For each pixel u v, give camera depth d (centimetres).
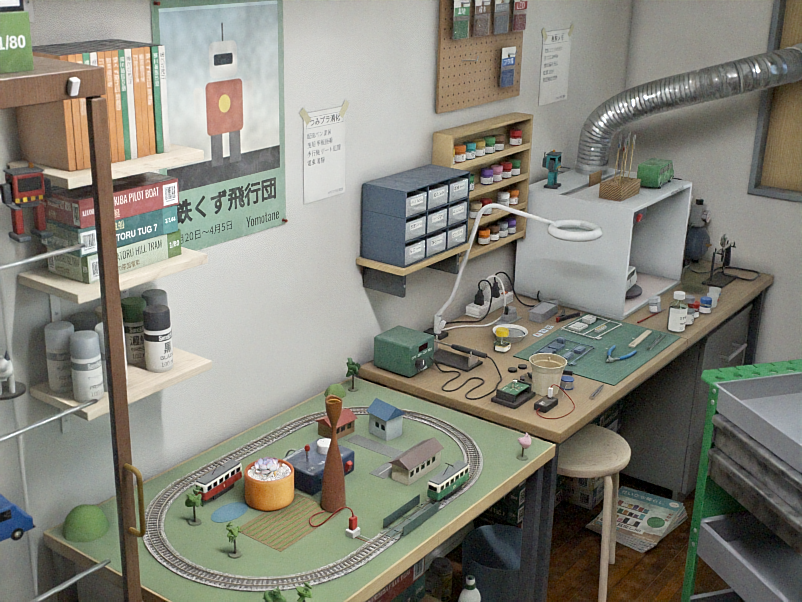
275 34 227.6
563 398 262.8
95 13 190.1
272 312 247.5
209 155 219.9
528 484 246.9
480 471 230.9
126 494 175.0
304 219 249.4
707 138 361.5
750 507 249.2
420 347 271.9
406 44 266.2
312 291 257.8
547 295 327.5
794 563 268.3
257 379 248.5
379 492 222.1
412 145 278.0
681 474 349.0
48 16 182.6
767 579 261.5
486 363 282.2
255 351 245.7
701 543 269.7
